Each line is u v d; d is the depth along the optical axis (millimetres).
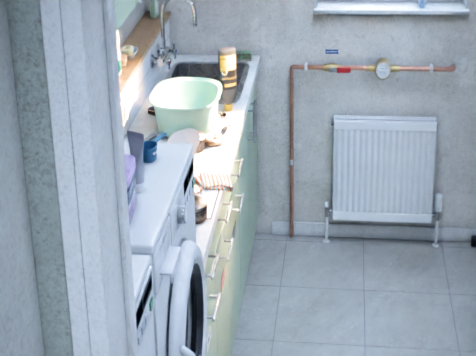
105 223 1036
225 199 3687
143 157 2654
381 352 4149
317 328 4328
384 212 4908
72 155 984
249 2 4711
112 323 1076
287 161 4986
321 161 4960
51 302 1058
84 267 1030
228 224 3798
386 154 4794
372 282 4667
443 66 4692
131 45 4155
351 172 4855
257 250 4987
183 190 2627
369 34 4686
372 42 4698
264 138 4957
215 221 3248
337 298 4548
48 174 1001
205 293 2822
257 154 4974
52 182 1004
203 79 4067
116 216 1085
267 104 4888
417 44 4671
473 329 4283
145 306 2152
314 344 4218
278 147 4965
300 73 4805
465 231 4976
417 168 4798
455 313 4402
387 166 4817
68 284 1041
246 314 4449
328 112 4859
